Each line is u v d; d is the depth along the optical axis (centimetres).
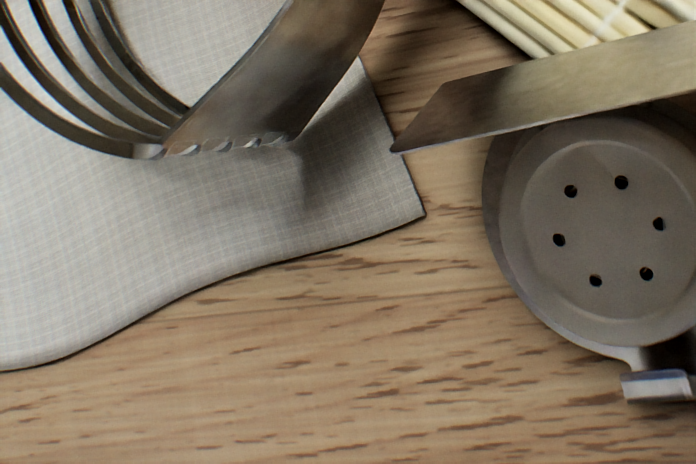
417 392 20.8
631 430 18.9
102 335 24.2
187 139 18.2
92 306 24.4
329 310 21.9
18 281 25.6
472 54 21.2
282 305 22.4
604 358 19.3
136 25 25.0
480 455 20.1
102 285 24.4
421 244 21.2
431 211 21.1
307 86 20.5
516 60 20.7
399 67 21.9
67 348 24.6
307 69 19.9
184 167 23.8
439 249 21.0
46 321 25.0
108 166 24.8
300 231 22.2
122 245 24.3
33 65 20.9
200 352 23.2
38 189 25.7
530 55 19.8
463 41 21.3
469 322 20.5
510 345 20.1
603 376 19.3
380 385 21.2
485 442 20.1
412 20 21.9
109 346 24.3
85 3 25.8
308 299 22.1
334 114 22.2
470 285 20.6
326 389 21.7
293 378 22.1
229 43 23.7
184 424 23.1
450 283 20.8
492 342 20.3
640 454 18.8
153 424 23.5
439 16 21.6
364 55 22.2
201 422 22.9
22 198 25.9
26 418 25.1
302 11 18.1
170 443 23.2
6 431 25.3
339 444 21.4
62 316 24.8
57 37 22.3
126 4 25.2
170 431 23.3
